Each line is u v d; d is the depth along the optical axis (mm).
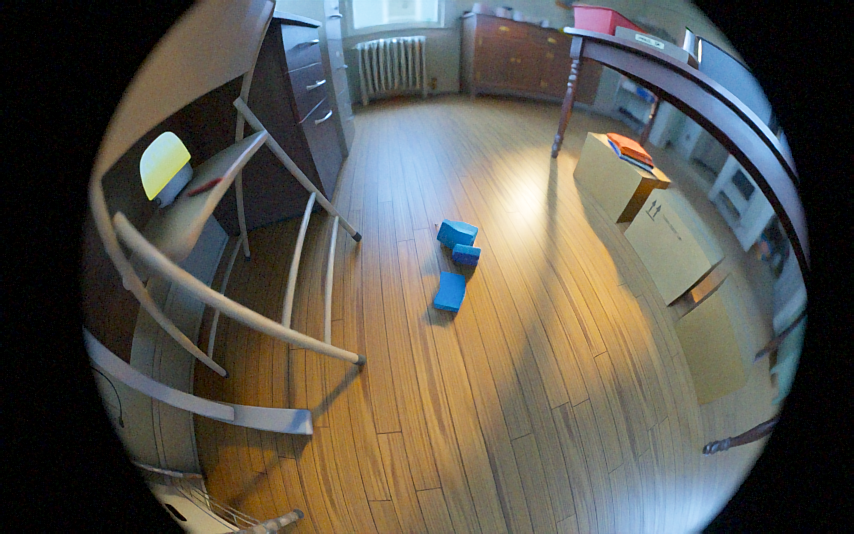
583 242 736
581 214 827
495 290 622
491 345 534
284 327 310
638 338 521
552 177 976
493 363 508
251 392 417
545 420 422
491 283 635
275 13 156
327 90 749
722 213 1146
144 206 179
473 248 576
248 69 209
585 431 393
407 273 650
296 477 310
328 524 244
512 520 277
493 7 1150
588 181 911
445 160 1018
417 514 295
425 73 1595
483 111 1544
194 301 495
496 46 1281
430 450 392
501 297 610
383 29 1229
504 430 416
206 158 419
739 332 244
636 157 628
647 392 421
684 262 484
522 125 1395
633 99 1926
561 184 946
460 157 1039
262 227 771
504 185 908
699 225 474
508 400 456
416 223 765
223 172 224
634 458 314
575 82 713
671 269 547
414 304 595
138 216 161
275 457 329
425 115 1443
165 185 169
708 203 1212
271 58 295
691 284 457
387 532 256
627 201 712
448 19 1258
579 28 469
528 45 1258
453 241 674
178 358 345
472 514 295
